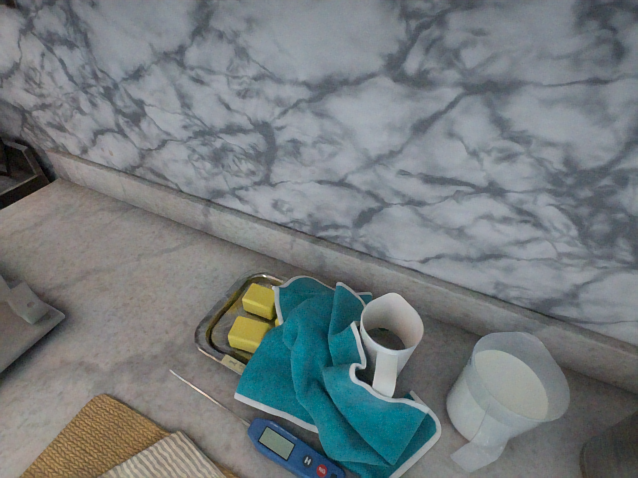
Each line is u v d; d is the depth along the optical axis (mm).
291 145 437
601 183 308
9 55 582
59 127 655
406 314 403
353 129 384
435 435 377
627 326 386
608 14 239
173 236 615
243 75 403
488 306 434
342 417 370
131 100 517
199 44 403
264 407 380
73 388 408
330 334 405
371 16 306
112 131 588
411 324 400
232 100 433
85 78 532
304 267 555
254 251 591
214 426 381
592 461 341
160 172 601
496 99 304
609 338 399
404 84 330
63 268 551
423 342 467
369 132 378
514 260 398
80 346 449
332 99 373
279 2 333
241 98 425
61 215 651
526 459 363
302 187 474
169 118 505
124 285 528
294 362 389
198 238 612
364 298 478
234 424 383
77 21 464
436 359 448
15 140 774
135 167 626
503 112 308
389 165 393
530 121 303
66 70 540
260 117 431
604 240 338
